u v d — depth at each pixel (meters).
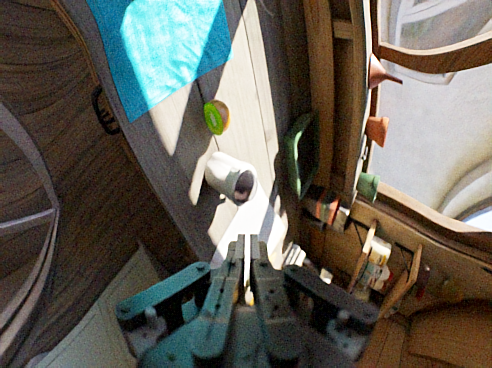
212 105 0.317
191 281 0.094
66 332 0.861
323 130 0.695
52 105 0.602
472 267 0.451
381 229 0.719
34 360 0.790
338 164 0.832
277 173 0.618
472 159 1.339
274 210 0.674
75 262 0.855
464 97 1.194
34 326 0.313
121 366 0.652
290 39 0.479
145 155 0.288
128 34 0.206
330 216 0.716
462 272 0.476
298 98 0.592
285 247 0.864
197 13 0.274
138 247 1.239
